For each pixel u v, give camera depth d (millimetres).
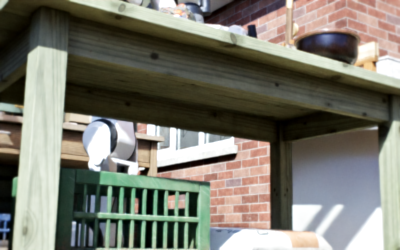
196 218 1378
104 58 1170
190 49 1299
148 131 6318
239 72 1373
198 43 1287
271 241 1518
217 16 5423
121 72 1524
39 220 1028
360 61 1847
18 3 1087
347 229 2880
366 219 2864
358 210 2883
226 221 4907
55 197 1051
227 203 4927
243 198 4754
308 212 2949
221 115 1947
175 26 1204
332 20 4160
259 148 4663
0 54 1367
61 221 1173
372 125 1749
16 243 1035
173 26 1201
